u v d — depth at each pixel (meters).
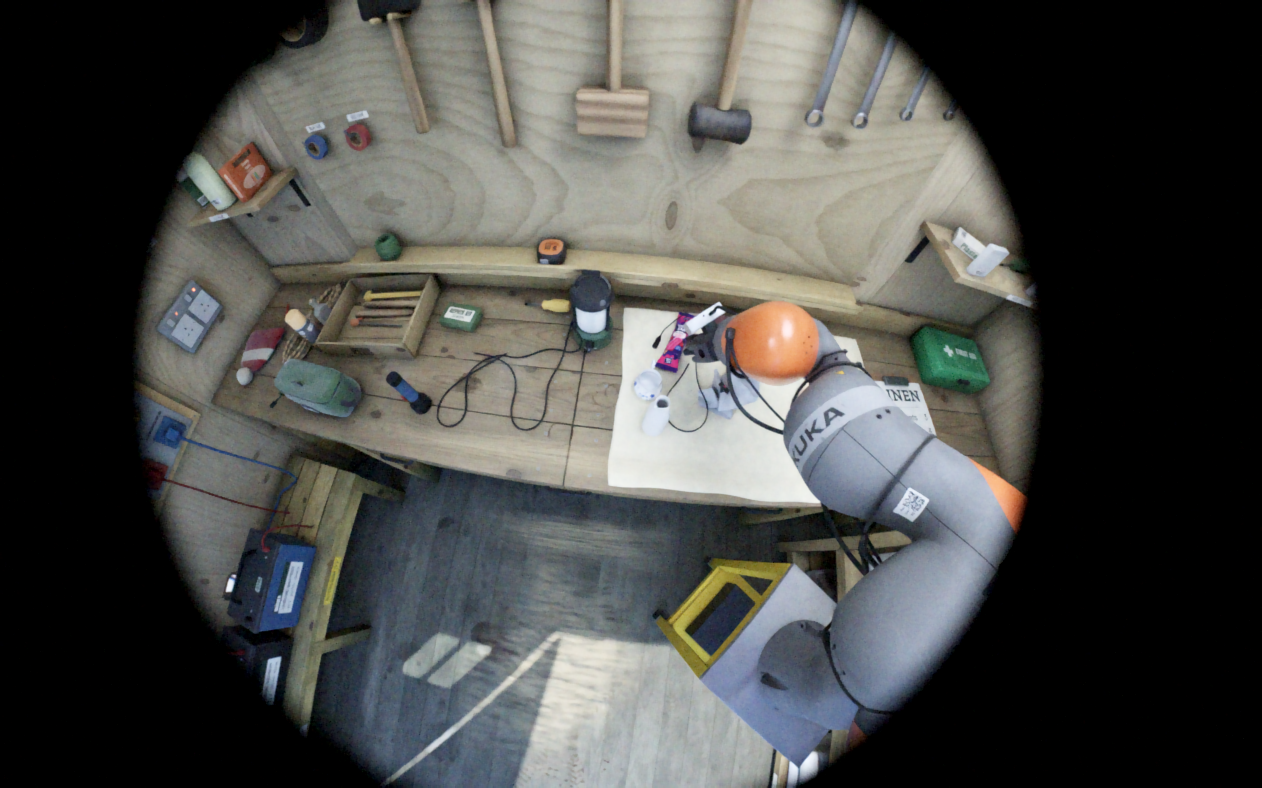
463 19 0.389
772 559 1.338
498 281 0.974
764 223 0.673
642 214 0.716
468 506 1.517
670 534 1.430
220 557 0.819
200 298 0.731
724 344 0.519
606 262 0.808
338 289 0.993
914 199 0.522
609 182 0.656
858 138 0.454
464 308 0.925
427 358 0.875
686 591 1.302
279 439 1.147
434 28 0.399
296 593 0.887
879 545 0.749
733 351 0.473
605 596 1.309
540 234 0.807
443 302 0.975
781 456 0.710
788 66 0.390
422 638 1.209
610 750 0.974
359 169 0.657
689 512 1.474
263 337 0.913
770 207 0.634
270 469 1.096
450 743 0.976
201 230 0.713
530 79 0.481
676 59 0.424
